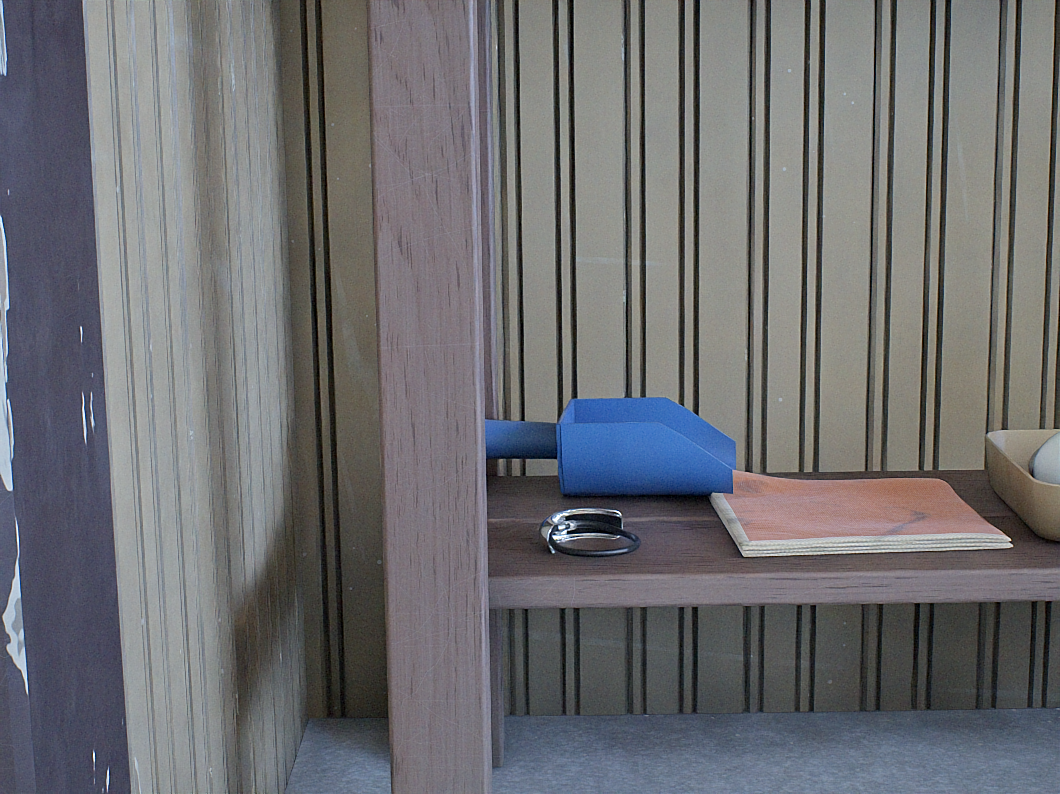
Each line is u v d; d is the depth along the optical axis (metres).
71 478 0.658
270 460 1.141
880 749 1.231
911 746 1.235
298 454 1.265
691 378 1.253
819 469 1.265
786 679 1.296
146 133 0.792
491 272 1.145
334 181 1.228
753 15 1.206
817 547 0.984
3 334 0.575
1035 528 1.002
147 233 0.792
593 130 1.220
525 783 1.185
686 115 1.218
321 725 1.290
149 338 0.797
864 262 1.237
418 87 0.855
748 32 1.208
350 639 1.291
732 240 1.234
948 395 1.254
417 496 0.894
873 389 1.254
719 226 1.232
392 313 0.877
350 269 1.239
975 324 1.244
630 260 1.238
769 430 1.260
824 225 1.232
